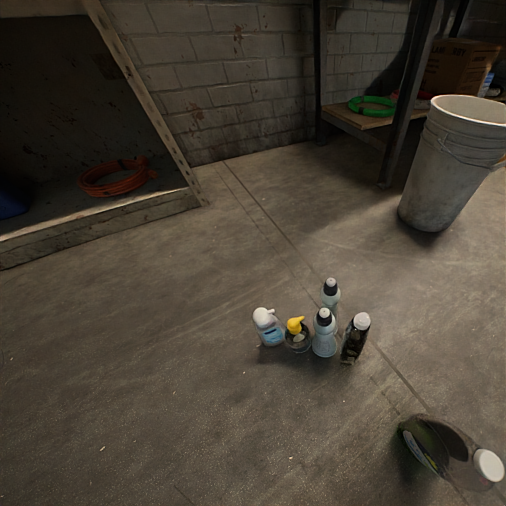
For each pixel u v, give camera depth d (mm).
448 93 1128
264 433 419
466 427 441
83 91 657
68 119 680
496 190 1023
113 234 724
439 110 529
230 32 760
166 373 474
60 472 365
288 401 454
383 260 710
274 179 980
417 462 403
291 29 850
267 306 587
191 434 411
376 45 1080
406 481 386
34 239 606
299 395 462
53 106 643
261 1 746
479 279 682
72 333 515
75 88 644
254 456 397
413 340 549
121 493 355
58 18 542
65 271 623
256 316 384
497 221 873
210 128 940
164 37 681
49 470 365
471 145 531
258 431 420
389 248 746
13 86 574
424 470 396
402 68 1257
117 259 660
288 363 501
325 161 1108
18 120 621
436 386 486
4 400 423
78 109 677
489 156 552
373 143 899
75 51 596
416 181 697
